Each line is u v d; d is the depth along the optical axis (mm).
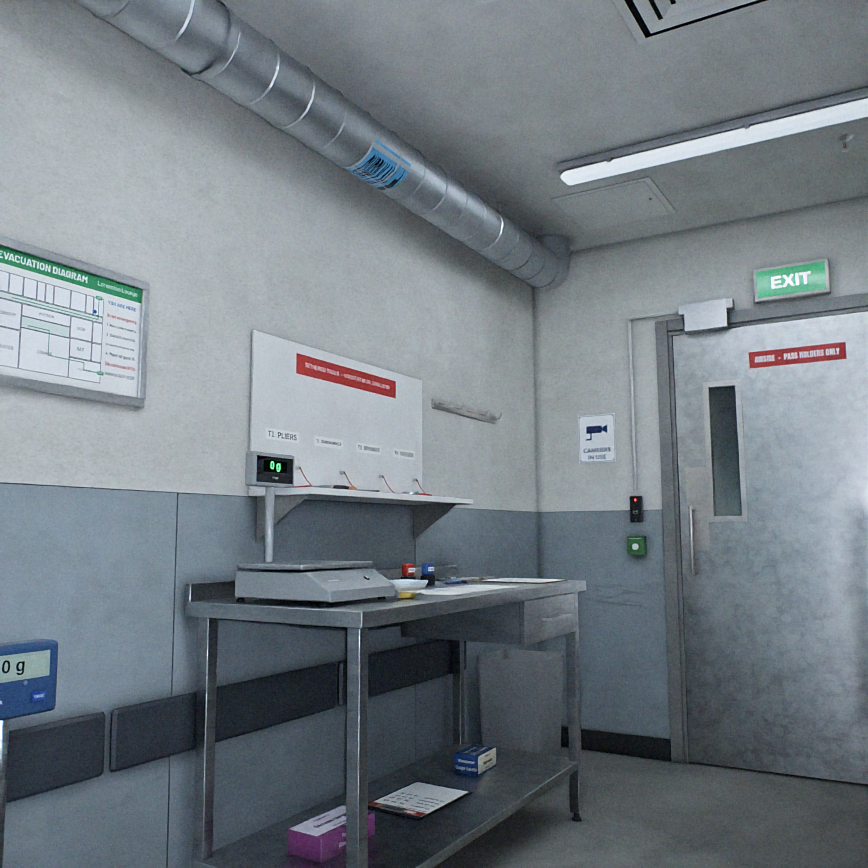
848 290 3679
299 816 2487
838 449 3634
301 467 2695
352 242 3055
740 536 3813
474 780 2851
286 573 2122
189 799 2216
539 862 2673
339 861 2140
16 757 1775
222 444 2415
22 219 1907
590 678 4116
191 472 2304
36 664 1751
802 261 3794
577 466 4269
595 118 2985
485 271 4008
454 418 3639
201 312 2377
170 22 2007
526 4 2336
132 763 2032
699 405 3974
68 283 1991
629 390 4165
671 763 3823
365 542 2999
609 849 2779
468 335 3808
